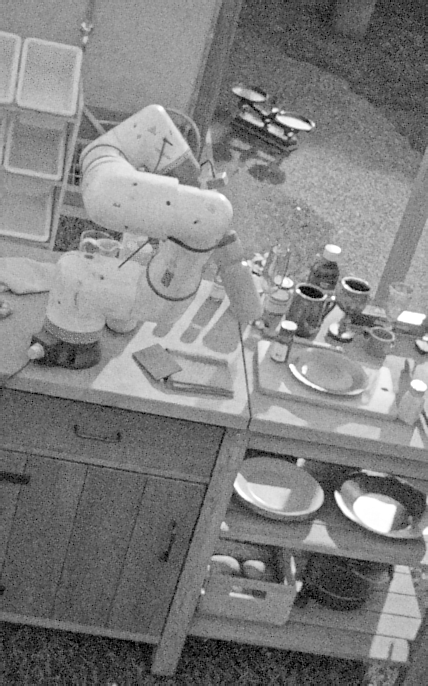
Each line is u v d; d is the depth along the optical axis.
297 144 7.107
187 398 3.247
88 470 3.343
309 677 3.823
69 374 3.213
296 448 3.338
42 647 3.676
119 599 3.555
